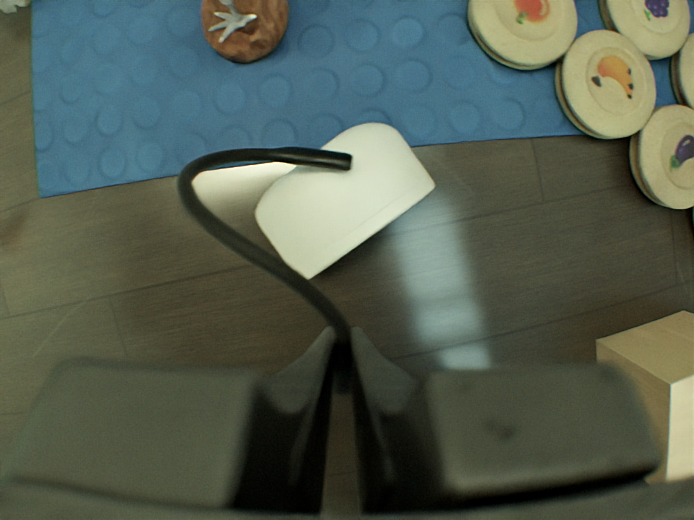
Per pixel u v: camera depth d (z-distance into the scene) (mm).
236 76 227
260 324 246
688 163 207
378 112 227
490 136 227
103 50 227
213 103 229
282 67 226
